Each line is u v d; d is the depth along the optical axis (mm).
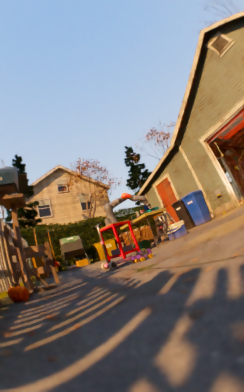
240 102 3317
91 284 1304
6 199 1503
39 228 4905
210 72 3848
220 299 364
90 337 346
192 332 261
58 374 138
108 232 5836
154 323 373
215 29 3206
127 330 366
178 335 269
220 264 676
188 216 4598
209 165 4441
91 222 6165
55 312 627
